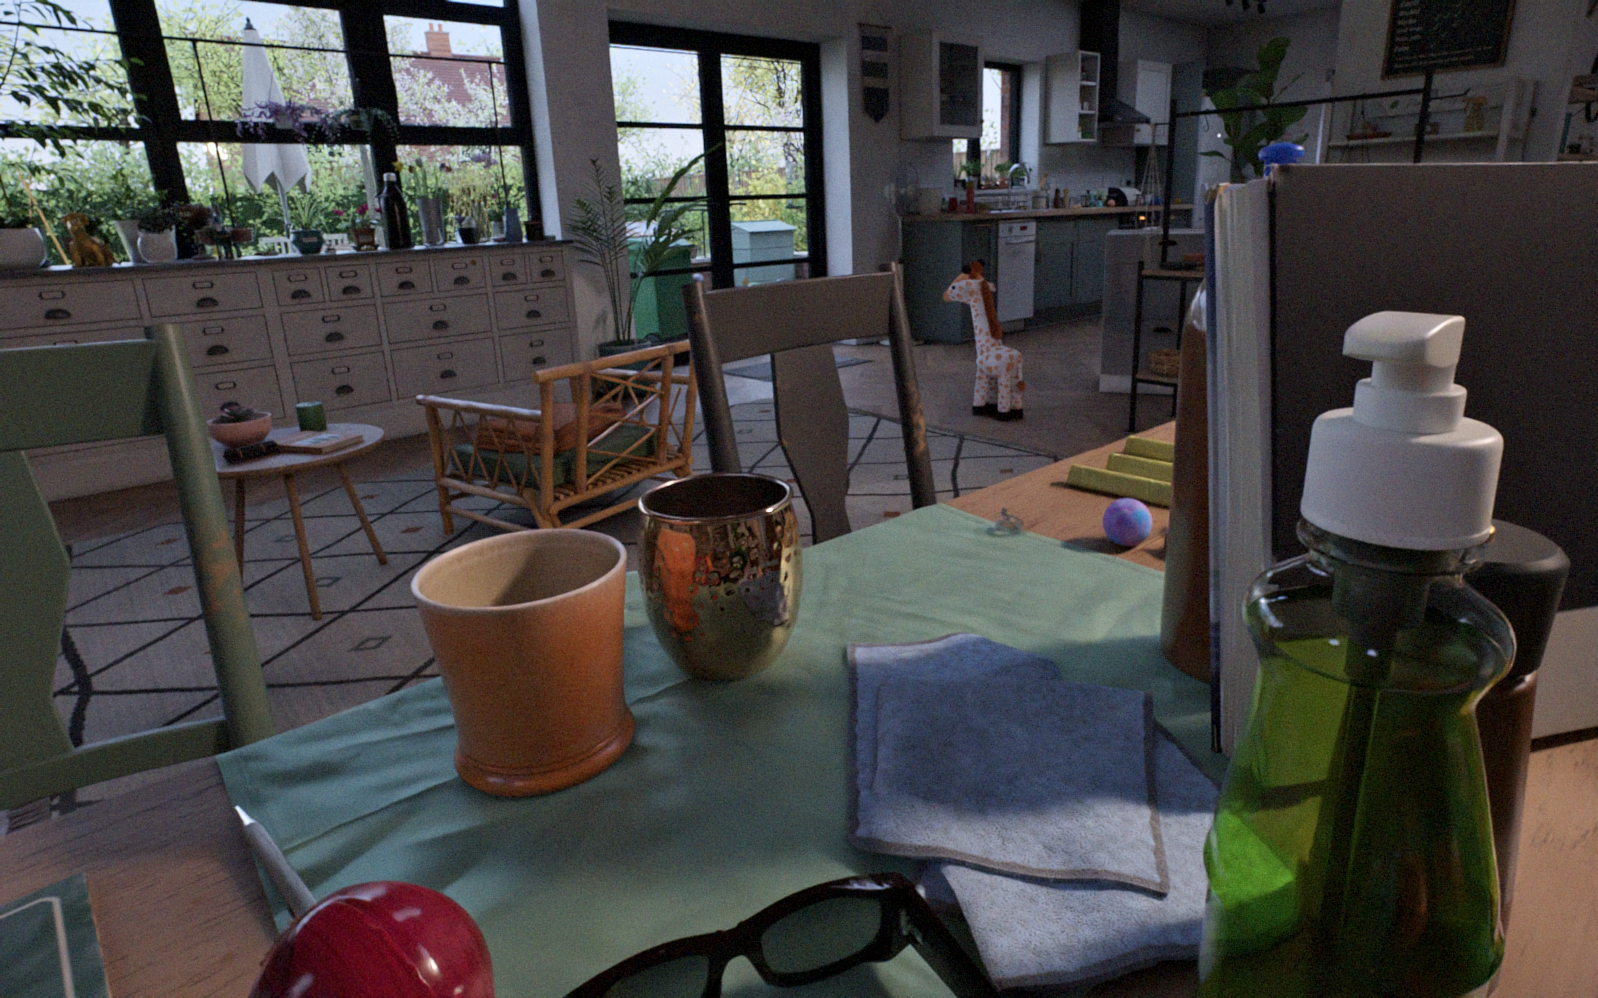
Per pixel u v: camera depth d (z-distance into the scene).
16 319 3.346
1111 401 4.526
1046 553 0.666
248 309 3.821
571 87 4.838
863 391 4.965
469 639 0.380
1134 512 0.659
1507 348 0.387
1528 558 0.253
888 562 0.660
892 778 0.378
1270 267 0.355
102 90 36.039
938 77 6.194
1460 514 0.168
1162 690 0.477
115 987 0.315
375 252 4.084
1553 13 4.043
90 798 1.641
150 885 0.363
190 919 0.344
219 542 0.804
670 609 0.479
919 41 6.176
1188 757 0.415
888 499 3.138
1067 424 4.099
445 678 0.402
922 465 1.249
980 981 0.272
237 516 2.451
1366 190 0.361
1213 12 8.211
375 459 3.929
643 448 2.965
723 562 0.467
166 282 3.618
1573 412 0.400
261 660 2.135
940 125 6.296
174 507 3.357
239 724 0.816
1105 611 0.571
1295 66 8.491
